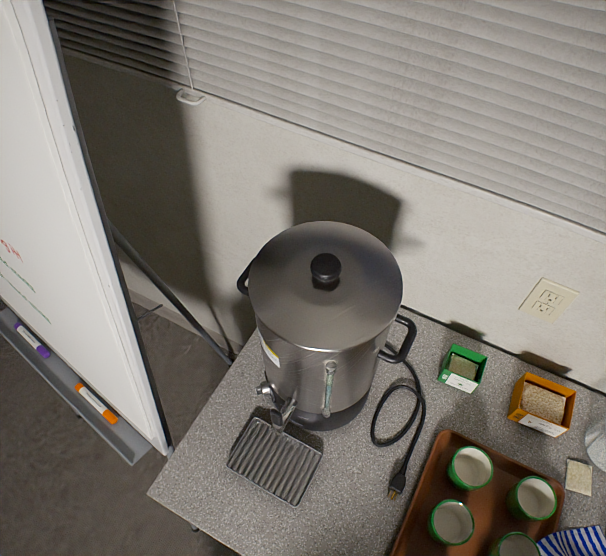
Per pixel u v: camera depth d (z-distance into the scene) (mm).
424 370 1038
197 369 2015
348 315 641
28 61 404
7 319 1268
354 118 742
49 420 1900
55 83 415
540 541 834
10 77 433
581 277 806
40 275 796
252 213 1158
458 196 805
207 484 915
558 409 943
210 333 2038
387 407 993
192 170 1144
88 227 546
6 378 1999
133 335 721
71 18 884
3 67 430
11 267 919
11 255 857
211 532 868
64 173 498
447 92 641
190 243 1459
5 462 1806
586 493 888
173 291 1868
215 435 966
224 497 902
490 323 1029
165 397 1950
